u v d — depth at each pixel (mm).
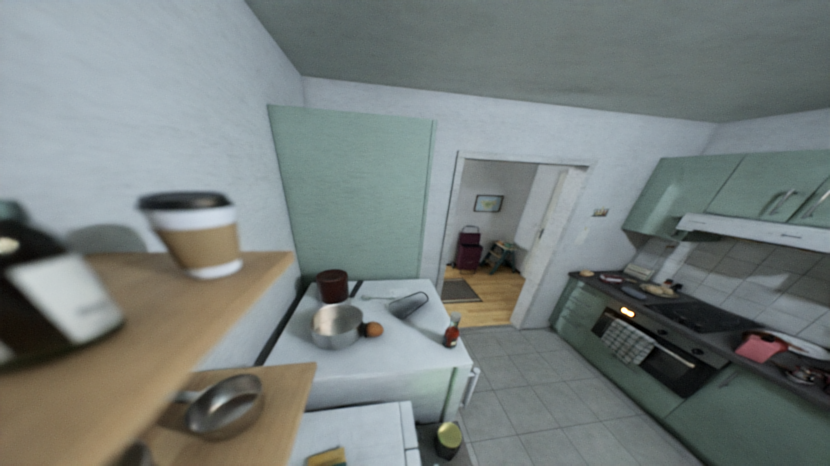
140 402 109
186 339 145
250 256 284
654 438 1347
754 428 1035
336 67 959
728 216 1248
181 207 181
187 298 189
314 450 465
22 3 222
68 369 120
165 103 374
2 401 103
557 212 1763
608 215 1745
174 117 390
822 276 1160
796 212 1062
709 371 1158
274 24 692
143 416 110
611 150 1486
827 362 1056
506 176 3193
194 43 434
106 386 112
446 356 647
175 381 128
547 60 823
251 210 631
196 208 187
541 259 1936
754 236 1099
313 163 820
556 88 1065
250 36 630
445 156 1345
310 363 426
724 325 1297
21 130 221
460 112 1242
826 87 927
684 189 1446
